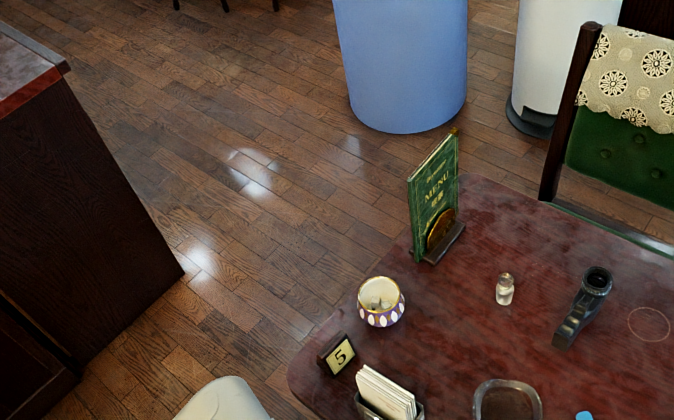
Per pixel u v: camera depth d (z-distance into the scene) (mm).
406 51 1984
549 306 1037
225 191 2232
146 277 1888
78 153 1514
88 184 1576
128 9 3193
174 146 2438
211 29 2940
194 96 2626
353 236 2005
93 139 1529
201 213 2182
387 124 2253
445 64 2074
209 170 2317
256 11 2977
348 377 1014
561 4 1783
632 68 1207
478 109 2289
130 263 1811
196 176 2308
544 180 1490
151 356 1841
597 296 961
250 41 2822
